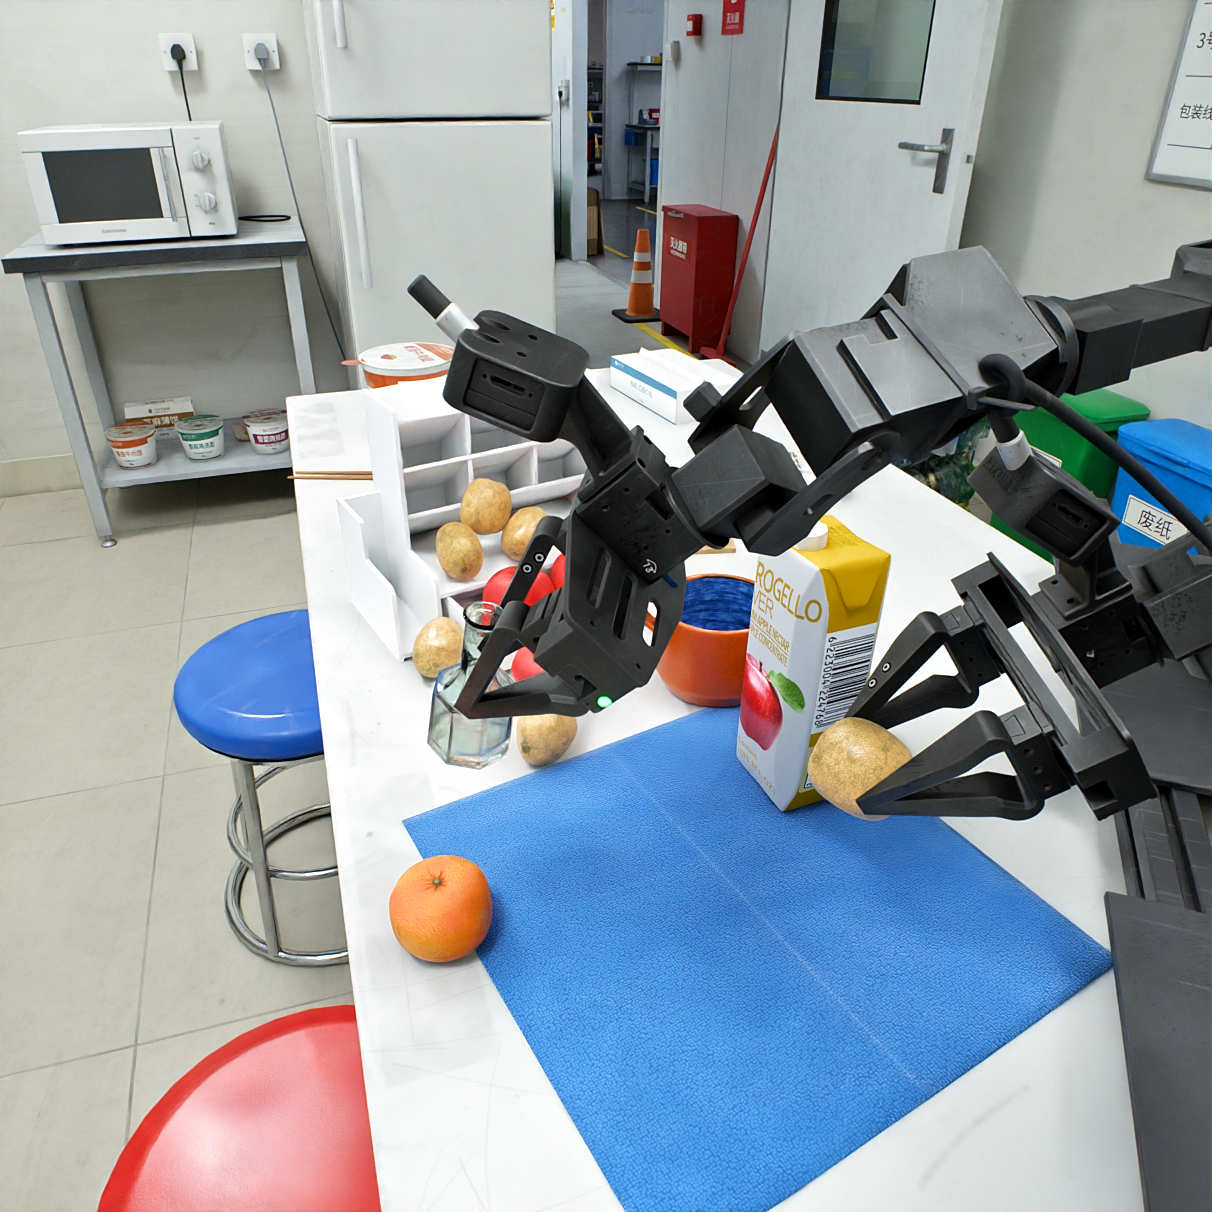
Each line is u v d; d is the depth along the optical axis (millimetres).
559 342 356
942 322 338
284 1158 685
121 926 1420
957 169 2343
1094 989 499
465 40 2089
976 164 2669
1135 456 2073
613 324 4871
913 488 1113
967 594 463
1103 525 350
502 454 819
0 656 2077
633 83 9279
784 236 3156
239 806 1426
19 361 2692
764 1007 490
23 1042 1242
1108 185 2250
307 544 969
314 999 1313
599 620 332
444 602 783
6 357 2675
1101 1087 449
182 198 2238
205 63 2476
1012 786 403
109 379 2798
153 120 2503
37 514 2752
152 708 1913
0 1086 1185
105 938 1399
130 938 1400
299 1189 665
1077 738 360
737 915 544
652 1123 434
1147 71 2090
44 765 1750
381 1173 413
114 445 2531
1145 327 367
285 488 2929
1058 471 365
